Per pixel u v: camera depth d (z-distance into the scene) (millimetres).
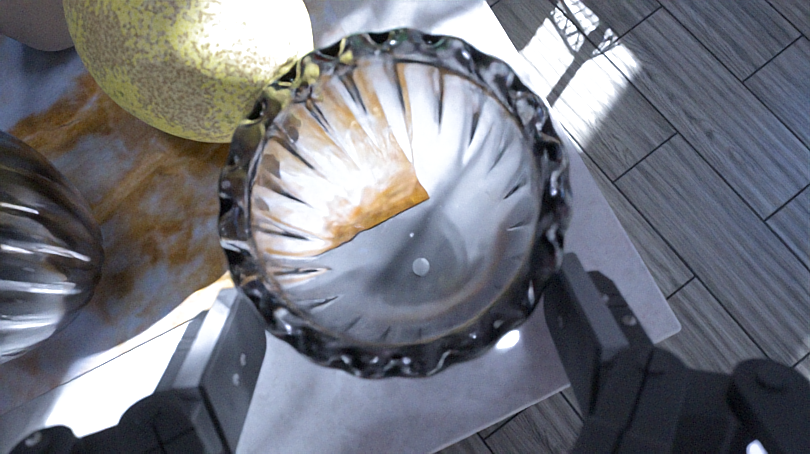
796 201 1054
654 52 1153
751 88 1110
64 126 228
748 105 1104
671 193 1089
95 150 223
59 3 209
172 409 95
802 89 1096
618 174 1111
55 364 207
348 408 190
